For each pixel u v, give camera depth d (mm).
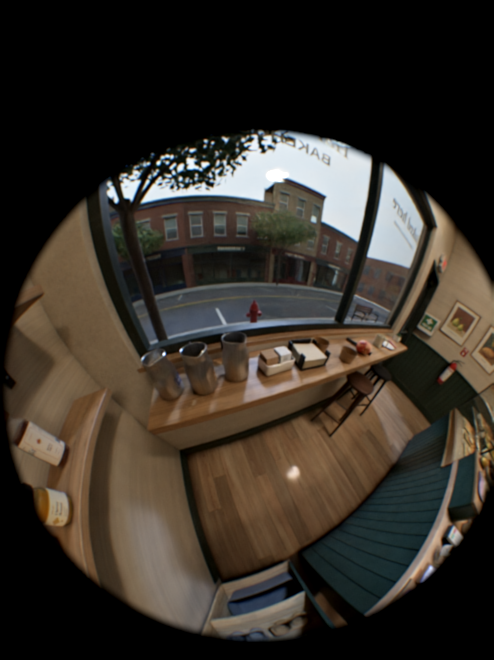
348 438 1342
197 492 937
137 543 212
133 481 394
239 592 308
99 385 365
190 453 1180
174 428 358
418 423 1411
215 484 1007
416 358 1531
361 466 1102
